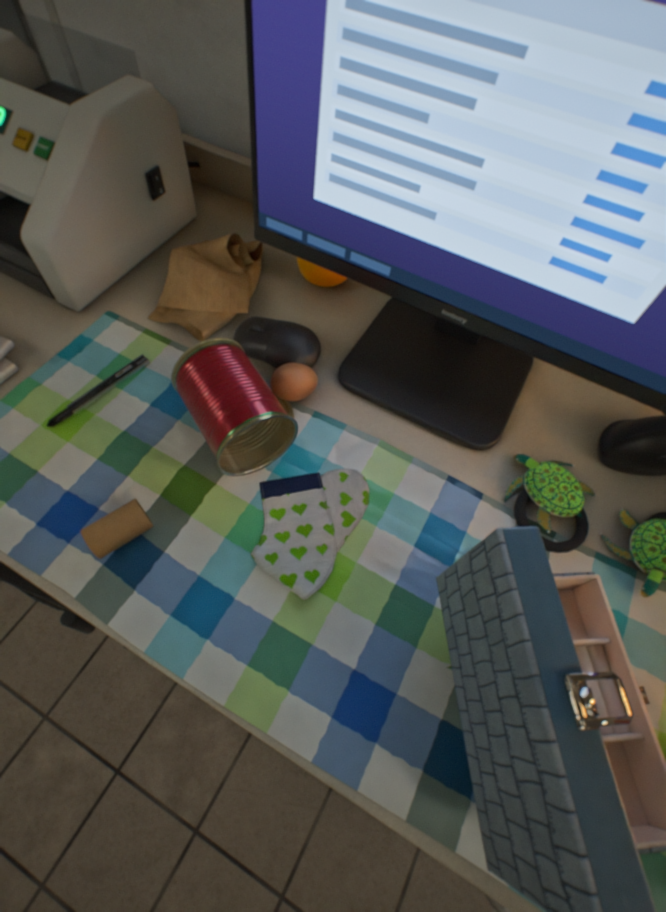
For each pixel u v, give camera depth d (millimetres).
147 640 403
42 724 994
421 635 418
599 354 421
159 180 591
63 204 500
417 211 408
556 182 341
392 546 459
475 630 319
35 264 554
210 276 581
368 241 454
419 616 425
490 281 422
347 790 358
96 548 413
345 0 325
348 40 341
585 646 394
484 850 310
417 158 376
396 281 471
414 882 901
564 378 585
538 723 245
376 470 500
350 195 428
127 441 498
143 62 680
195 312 579
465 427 523
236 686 387
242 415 419
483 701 307
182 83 674
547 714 242
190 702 1032
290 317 610
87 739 985
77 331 577
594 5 270
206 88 661
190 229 691
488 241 397
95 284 585
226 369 446
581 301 394
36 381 533
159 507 465
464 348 584
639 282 362
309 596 421
